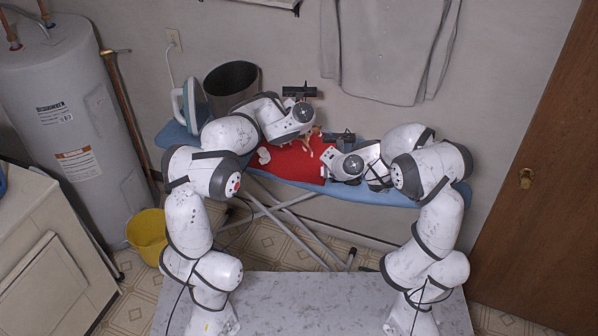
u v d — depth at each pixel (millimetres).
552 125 1449
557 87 1356
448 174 1069
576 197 1591
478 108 1681
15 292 1570
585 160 1477
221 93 1879
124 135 2289
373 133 1970
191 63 2102
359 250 2536
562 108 1394
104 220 2415
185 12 1905
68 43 1808
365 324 1493
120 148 2259
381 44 1596
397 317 1410
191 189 1072
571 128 1424
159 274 2438
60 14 2015
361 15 1548
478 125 1732
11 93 1781
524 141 1537
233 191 1070
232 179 1053
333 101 1934
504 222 1829
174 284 1611
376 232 2438
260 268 2460
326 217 2519
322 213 2507
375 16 1531
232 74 1861
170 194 1086
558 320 2089
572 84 1328
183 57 2095
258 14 1774
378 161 1447
